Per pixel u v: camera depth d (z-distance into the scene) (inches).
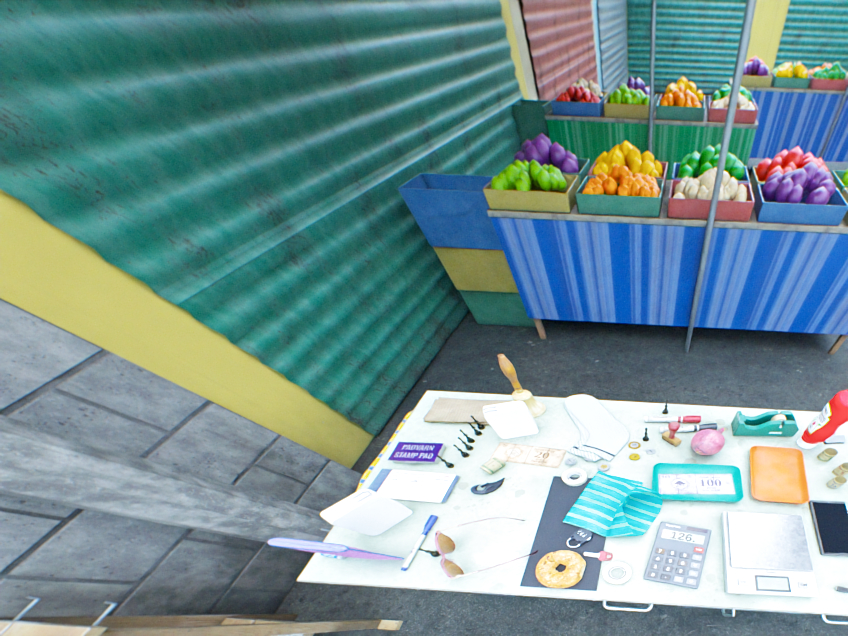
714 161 58.56
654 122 97.71
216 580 40.04
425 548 20.64
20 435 22.42
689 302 70.72
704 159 58.91
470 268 72.15
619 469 24.33
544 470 24.13
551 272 66.18
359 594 48.61
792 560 19.48
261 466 43.51
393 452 24.08
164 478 29.13
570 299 71.77
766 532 20.45
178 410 35.38
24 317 26.38
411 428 26.10
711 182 53.55
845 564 20.65
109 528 31.66
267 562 45.28
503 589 19.36
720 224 56.32
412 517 21.81
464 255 69.49
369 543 20.75
